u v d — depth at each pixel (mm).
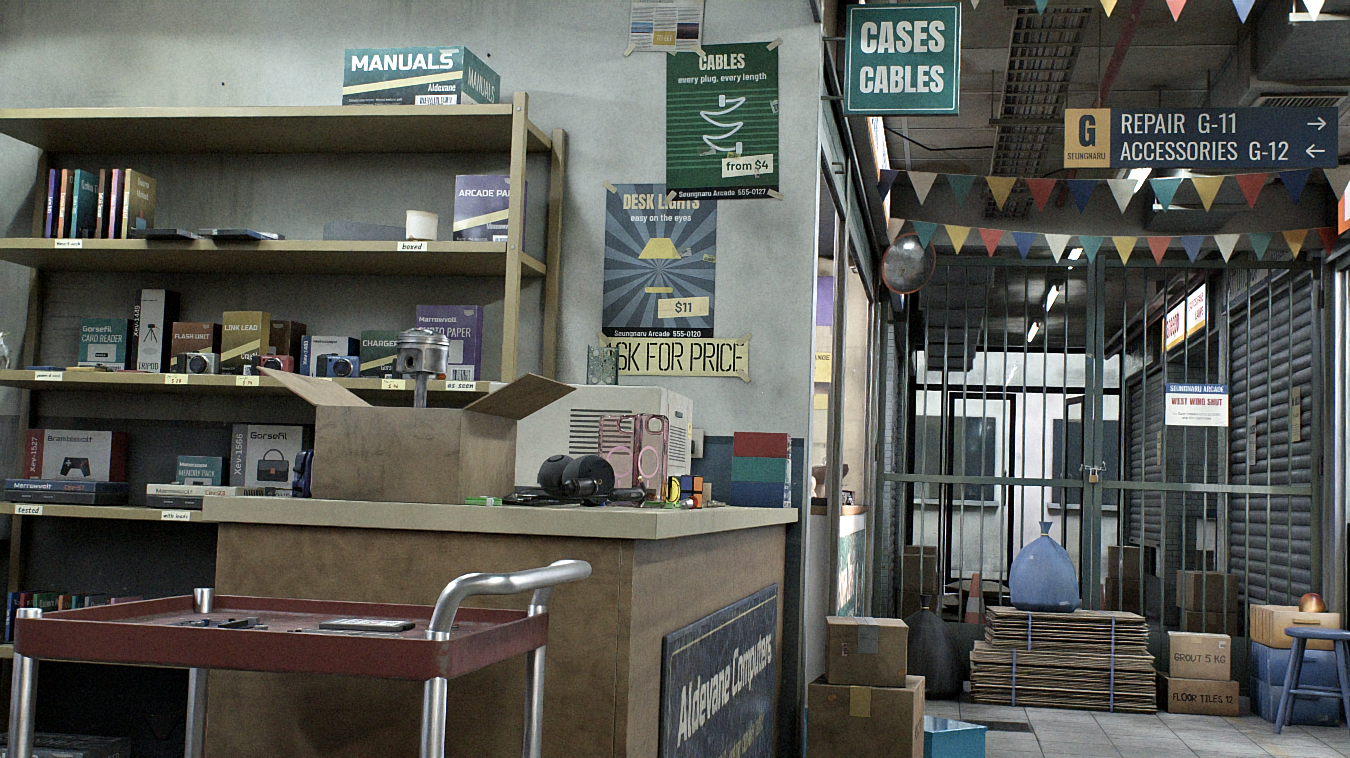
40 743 3952
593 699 1969
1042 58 4994
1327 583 7446
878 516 7873
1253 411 9458
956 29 3995
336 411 2104
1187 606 9602
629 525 1970
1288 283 8370
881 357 7937
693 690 2430
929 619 7438
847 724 3718
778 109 4023
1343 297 7479
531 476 3164
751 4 4059
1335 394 7407
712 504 2920
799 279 3977
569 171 4108
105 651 1569
